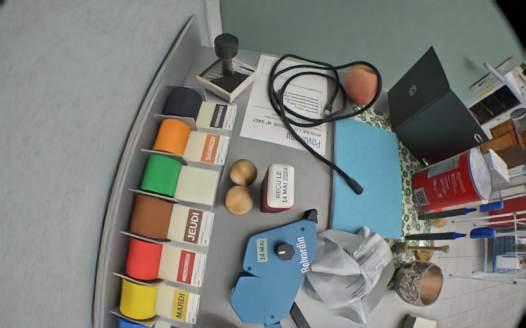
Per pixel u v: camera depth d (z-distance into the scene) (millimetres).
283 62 361
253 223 280
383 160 304
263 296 223
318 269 237
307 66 355
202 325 238
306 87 346
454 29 271
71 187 144
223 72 304
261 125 319
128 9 147
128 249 215
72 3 82
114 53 157
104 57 145
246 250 237
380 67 513
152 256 213
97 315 162
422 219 281
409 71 279
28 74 74
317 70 362
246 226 279
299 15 418
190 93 261
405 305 253
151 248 213
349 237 243
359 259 265
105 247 185
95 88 149
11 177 79
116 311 186
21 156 85
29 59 70
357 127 317
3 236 72
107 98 171
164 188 230
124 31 157
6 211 75
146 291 198
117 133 206
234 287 246
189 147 271
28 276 90
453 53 337
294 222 249
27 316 80
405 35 367
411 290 206
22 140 84
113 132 197
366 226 273
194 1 287
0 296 61
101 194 193
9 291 69
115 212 200
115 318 192
